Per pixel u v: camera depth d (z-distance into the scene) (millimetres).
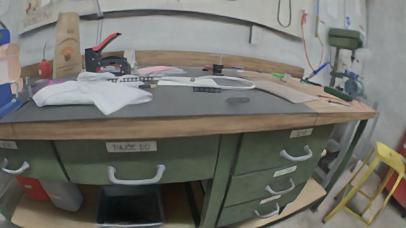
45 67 552
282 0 813
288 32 928
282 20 880
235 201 456
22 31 466
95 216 550
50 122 204
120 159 295
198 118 273
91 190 749
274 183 473
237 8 796
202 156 340
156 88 403
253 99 382
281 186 499
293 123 340
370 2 863
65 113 229
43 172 256
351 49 850
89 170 287
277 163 425
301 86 714
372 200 647
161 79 486
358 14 997
